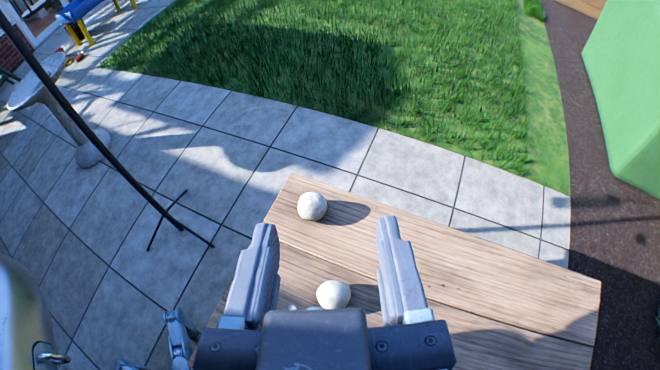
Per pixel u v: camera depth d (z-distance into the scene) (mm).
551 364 409
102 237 1322
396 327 105
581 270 1041
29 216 1437
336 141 1493
